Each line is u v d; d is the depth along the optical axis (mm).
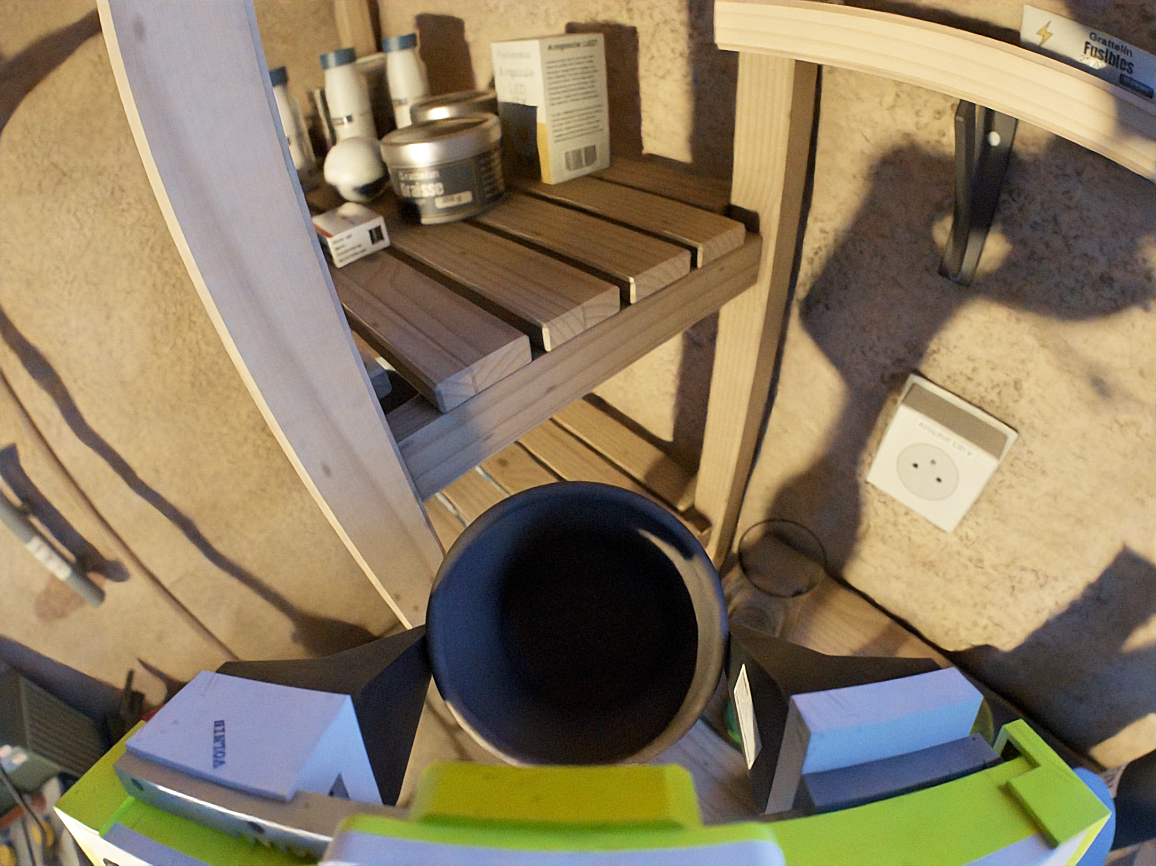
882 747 75
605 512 159
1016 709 378
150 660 899
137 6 69
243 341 139
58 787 512
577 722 168
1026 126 196
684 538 139
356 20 581
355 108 446
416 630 138
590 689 207
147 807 59
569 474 626
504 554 178
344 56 407
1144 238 169
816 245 371
